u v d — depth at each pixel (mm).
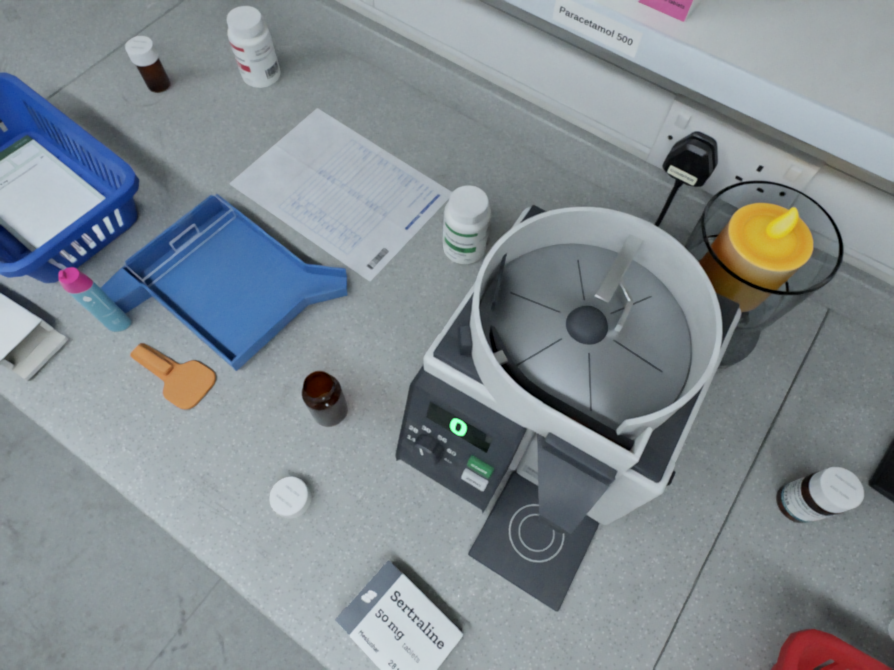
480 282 473
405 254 757
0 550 1465
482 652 570
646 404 479
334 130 841
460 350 498
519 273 528
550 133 786
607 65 632
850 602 595
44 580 1438
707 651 574
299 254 754
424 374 527
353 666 563
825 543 618
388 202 790
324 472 639
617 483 495
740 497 636
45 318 710
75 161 801
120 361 689
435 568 600
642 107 645
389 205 788
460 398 519
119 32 915
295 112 855
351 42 886
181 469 638
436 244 764
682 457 653
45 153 809
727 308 527
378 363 693
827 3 395
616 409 475
